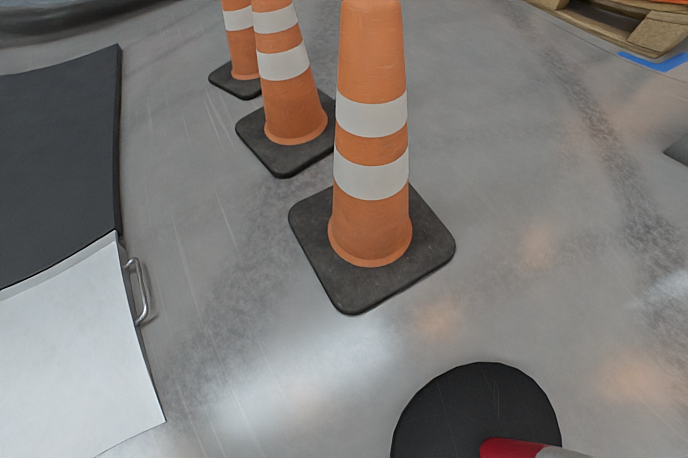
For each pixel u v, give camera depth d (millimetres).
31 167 806
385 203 480
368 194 460
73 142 853
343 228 556
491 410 419
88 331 545
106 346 534
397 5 265
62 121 928
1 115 975
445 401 452
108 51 1212
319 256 620
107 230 653
